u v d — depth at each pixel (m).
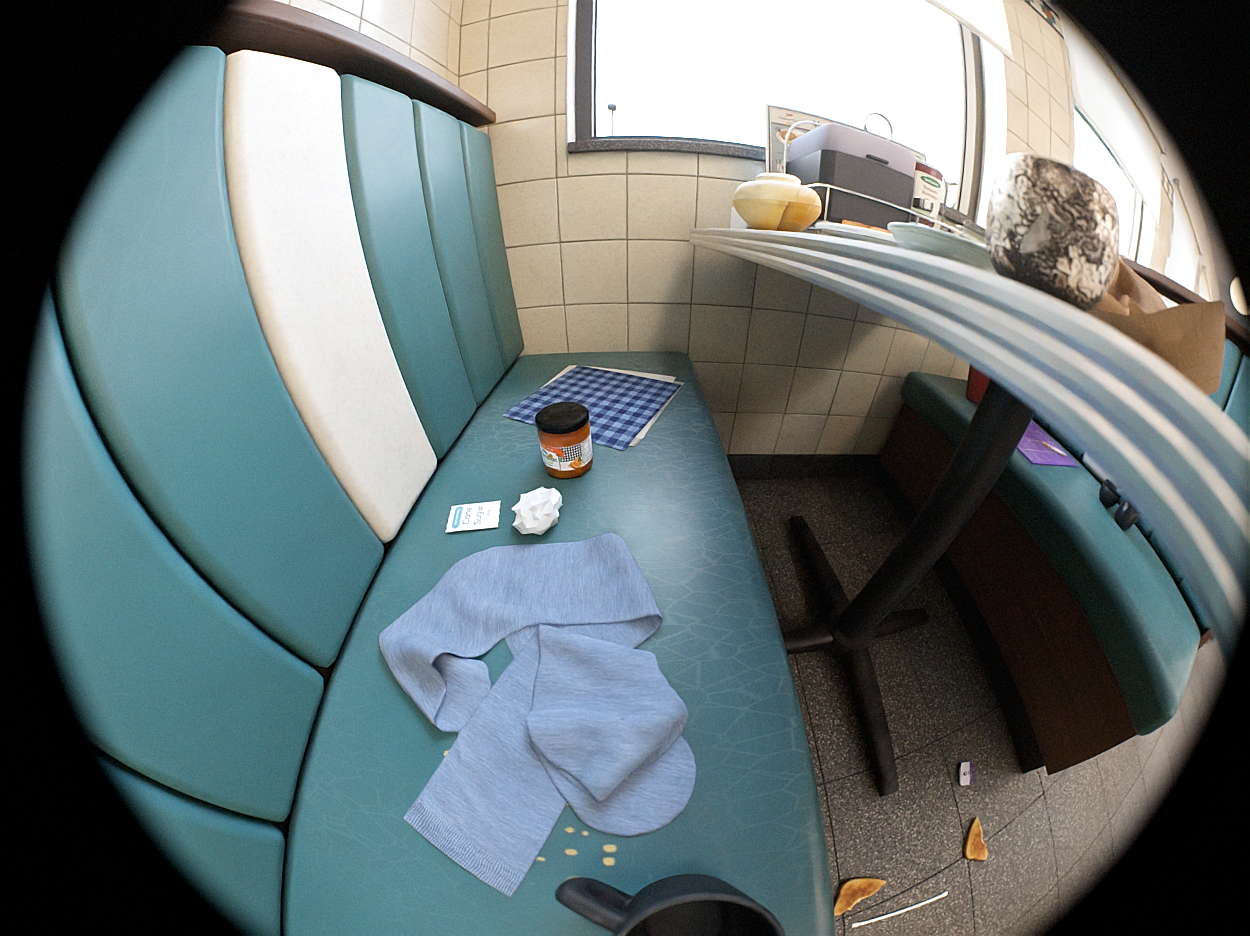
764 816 0.148
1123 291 0.072
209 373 0.110
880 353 0.850
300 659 0.172
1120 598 0.188
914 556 0.437
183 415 0.091
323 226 0.187
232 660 0.103
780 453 1.076
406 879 0.086
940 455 0.761
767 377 0.909
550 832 0.139
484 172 0.486
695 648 0.258
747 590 0.302
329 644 0.200
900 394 0.880
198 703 0.062
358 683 0.202
